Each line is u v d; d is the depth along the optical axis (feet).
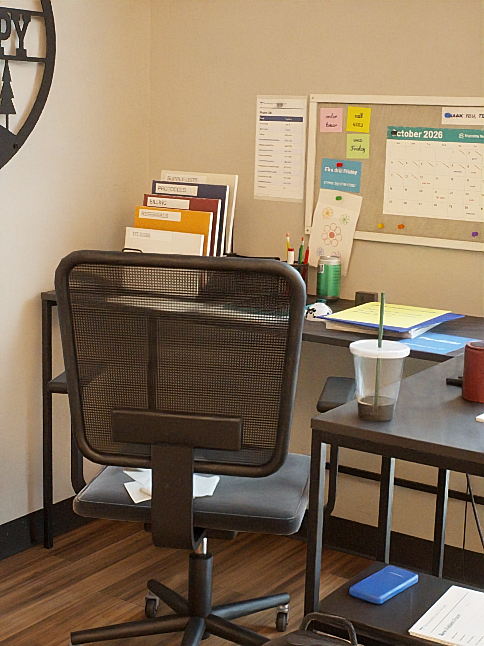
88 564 9.963
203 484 7.547
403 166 9.499
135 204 11.006
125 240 9.907
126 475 7.748
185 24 10.600
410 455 5.706
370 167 9.679
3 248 9.559
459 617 6.153
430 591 6.531
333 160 9.872
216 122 10.563
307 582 6.186
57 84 9.851
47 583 9.533
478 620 6.121
